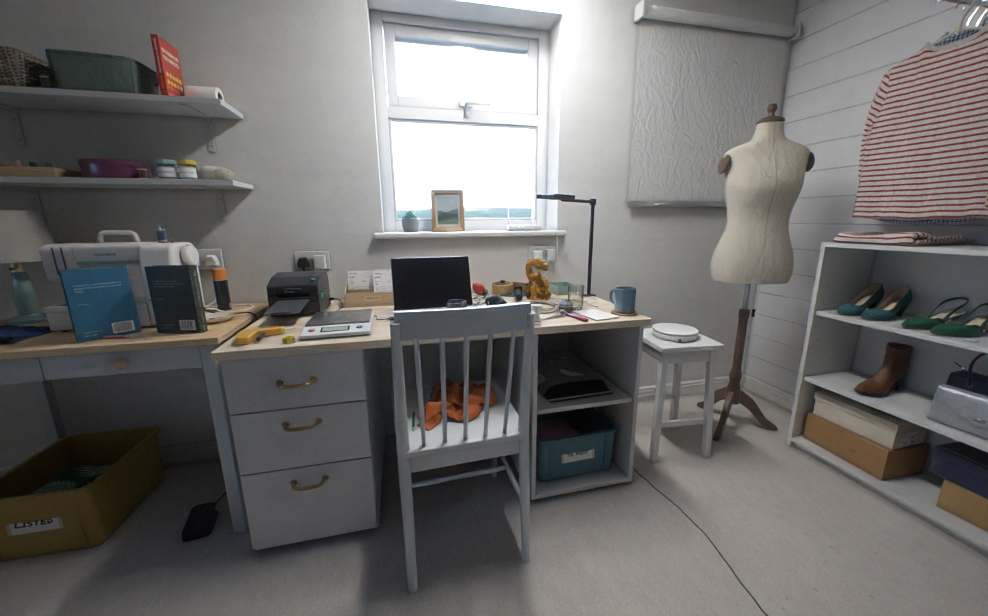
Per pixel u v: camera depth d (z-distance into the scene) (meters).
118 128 1.480
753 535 1.358
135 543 1.342
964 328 1.341
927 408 1.498
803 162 1.712
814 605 1.111
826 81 1.955
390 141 1.879
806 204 2.087
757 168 1.721
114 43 1.425
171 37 1.462
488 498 1.548
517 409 1.625
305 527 1.292
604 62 1.883
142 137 1.503
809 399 1.851
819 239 2.033
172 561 1.270
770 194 1.714
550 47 1.945
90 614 1.100
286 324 1.385
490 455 1.184
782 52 2.090
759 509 1.479
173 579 1.206
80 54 1.264
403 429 1.067
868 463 1.603
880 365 1.763
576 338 2.018
